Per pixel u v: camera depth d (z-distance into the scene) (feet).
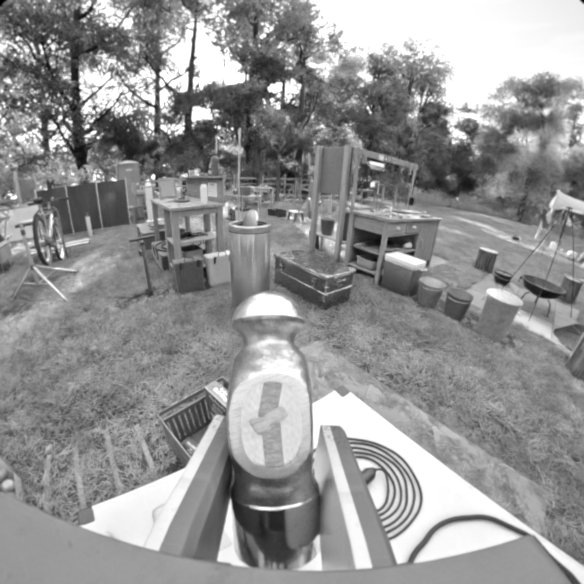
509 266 14.594
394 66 36.008
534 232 44.643
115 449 3.313
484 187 76.047
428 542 0.949
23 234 6.753
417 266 8.507
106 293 7.903
